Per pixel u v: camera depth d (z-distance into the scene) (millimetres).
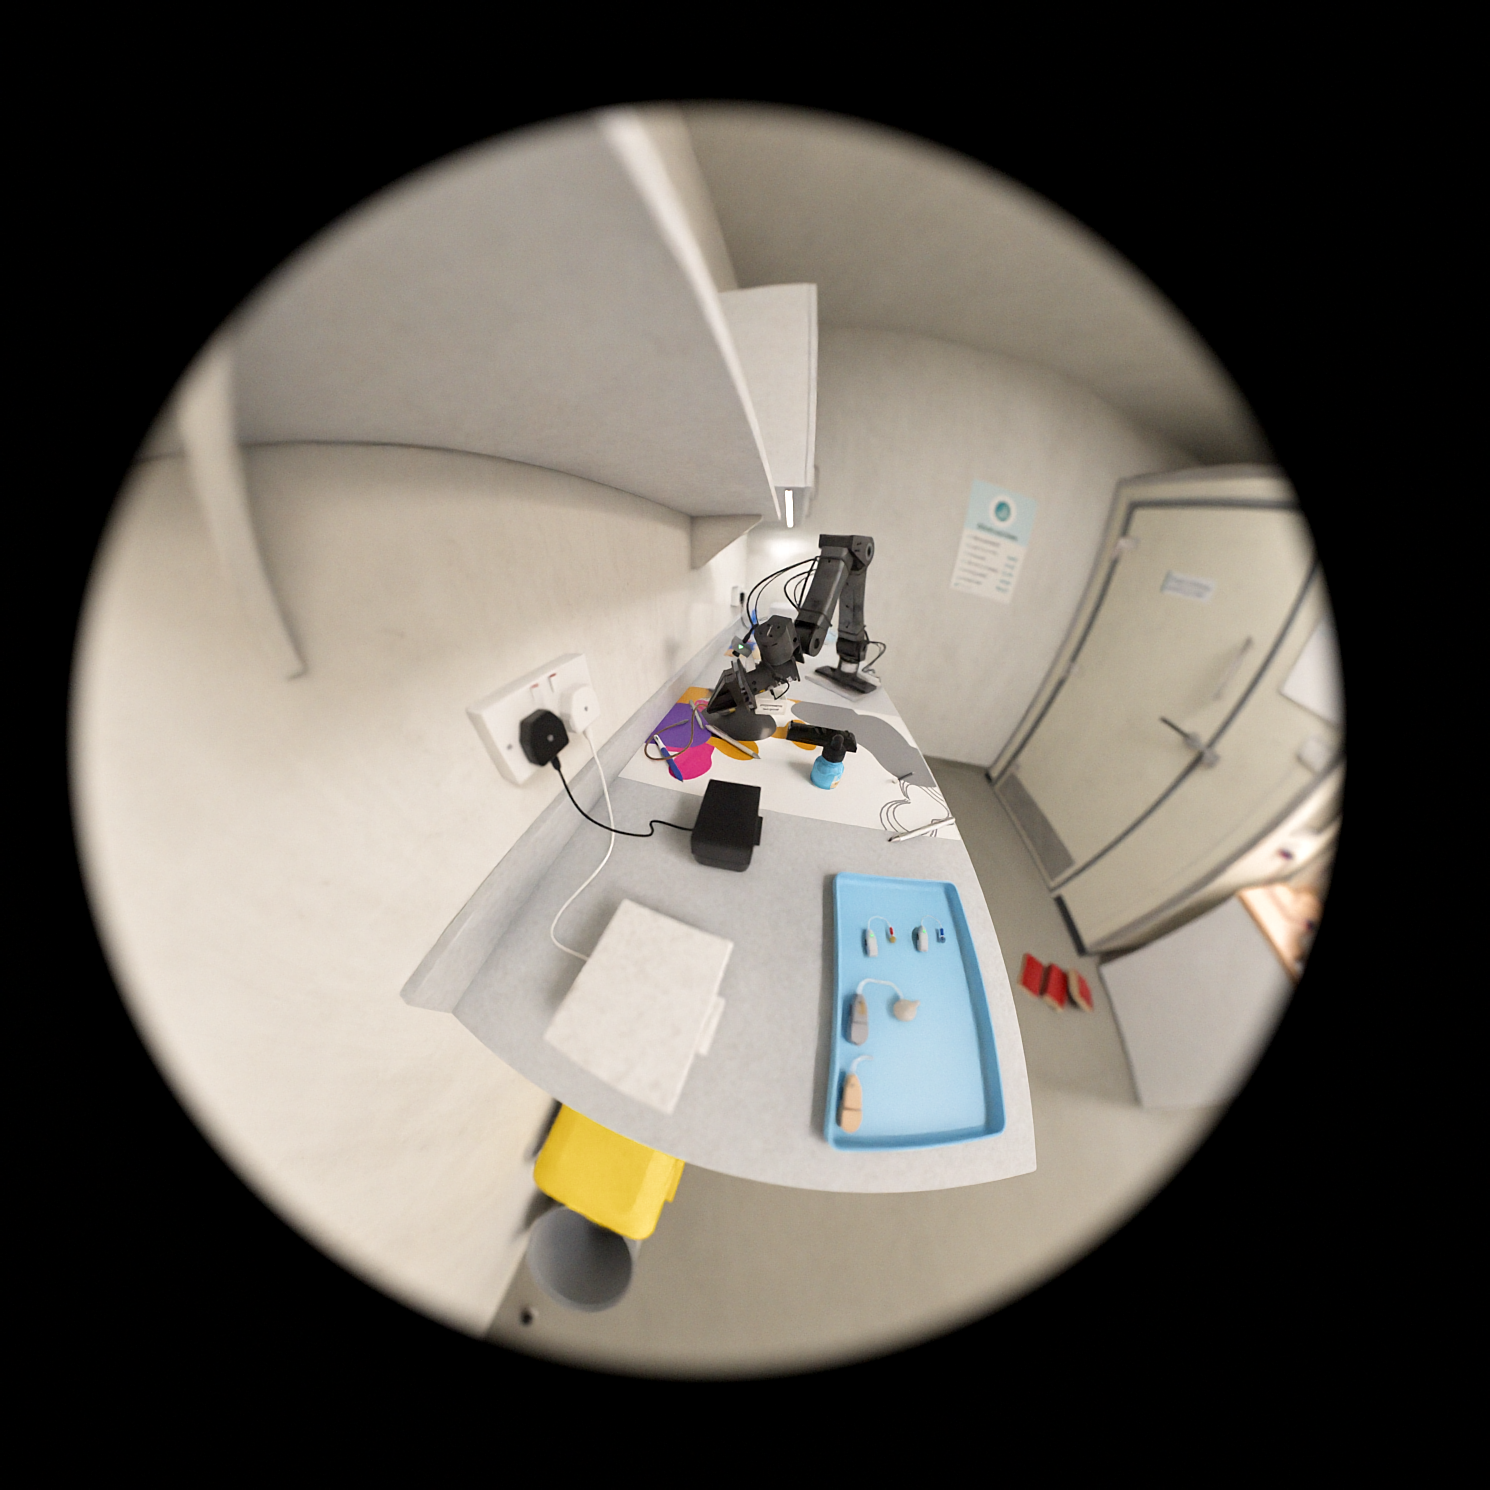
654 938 187
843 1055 140
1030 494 624
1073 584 732
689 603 667
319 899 77
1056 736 967
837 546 439
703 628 819
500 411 88
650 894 279
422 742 158
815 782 412
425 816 163
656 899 274
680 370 85
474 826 211
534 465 179
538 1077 122
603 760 393
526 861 260
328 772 91
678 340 63
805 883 285
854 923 238
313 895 74
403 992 116
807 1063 141
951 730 1517
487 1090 165
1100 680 679
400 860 139
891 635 1343
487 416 88
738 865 283
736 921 254
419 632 140
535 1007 171
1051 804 944
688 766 460
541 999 178
